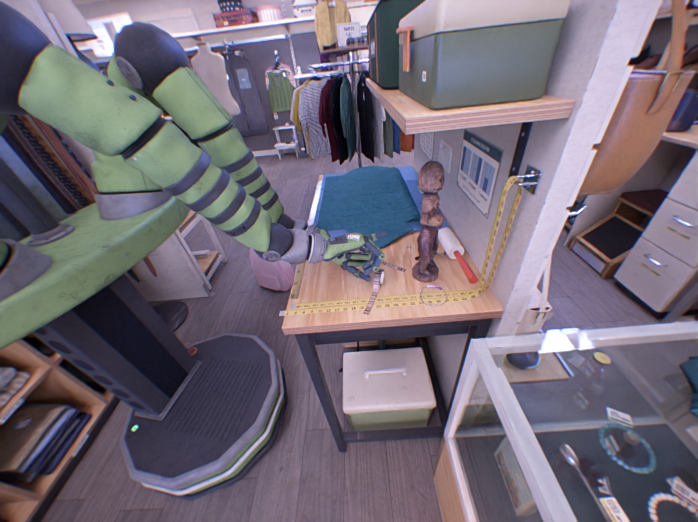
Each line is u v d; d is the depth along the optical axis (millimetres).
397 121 416
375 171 1293
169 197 774
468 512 583
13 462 970
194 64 2895
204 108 452
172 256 1763
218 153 494
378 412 1012
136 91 452
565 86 357
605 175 426
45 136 1215
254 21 3705
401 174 1250
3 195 554
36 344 1109
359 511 964
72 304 533
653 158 1660
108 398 1317
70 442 1139
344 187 1164
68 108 270
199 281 1907
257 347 1273
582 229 1974
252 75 3739
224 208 403
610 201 1837
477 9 304
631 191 1794
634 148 394
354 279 703
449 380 1056
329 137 2254
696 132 1314
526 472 322
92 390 1235
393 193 1059
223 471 952
